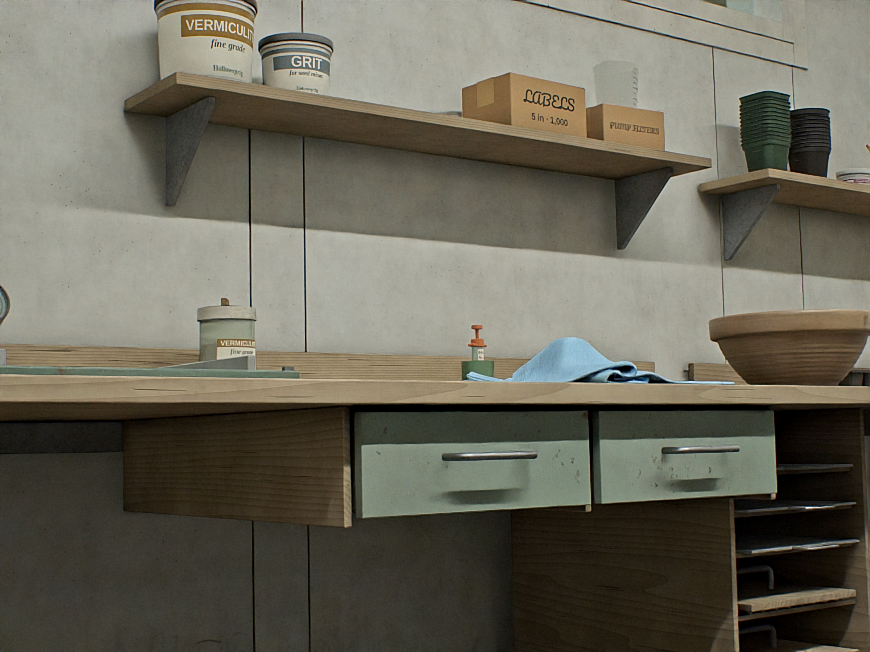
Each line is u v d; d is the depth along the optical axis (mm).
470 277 2579
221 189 2269
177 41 2079
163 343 2181
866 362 3316
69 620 2047
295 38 2187
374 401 1507
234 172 2287
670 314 2905
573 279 2741
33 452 1973
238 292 2272
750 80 3138
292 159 2360
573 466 1725
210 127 2267
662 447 1826
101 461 2100
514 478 1664
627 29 2901
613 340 2795
